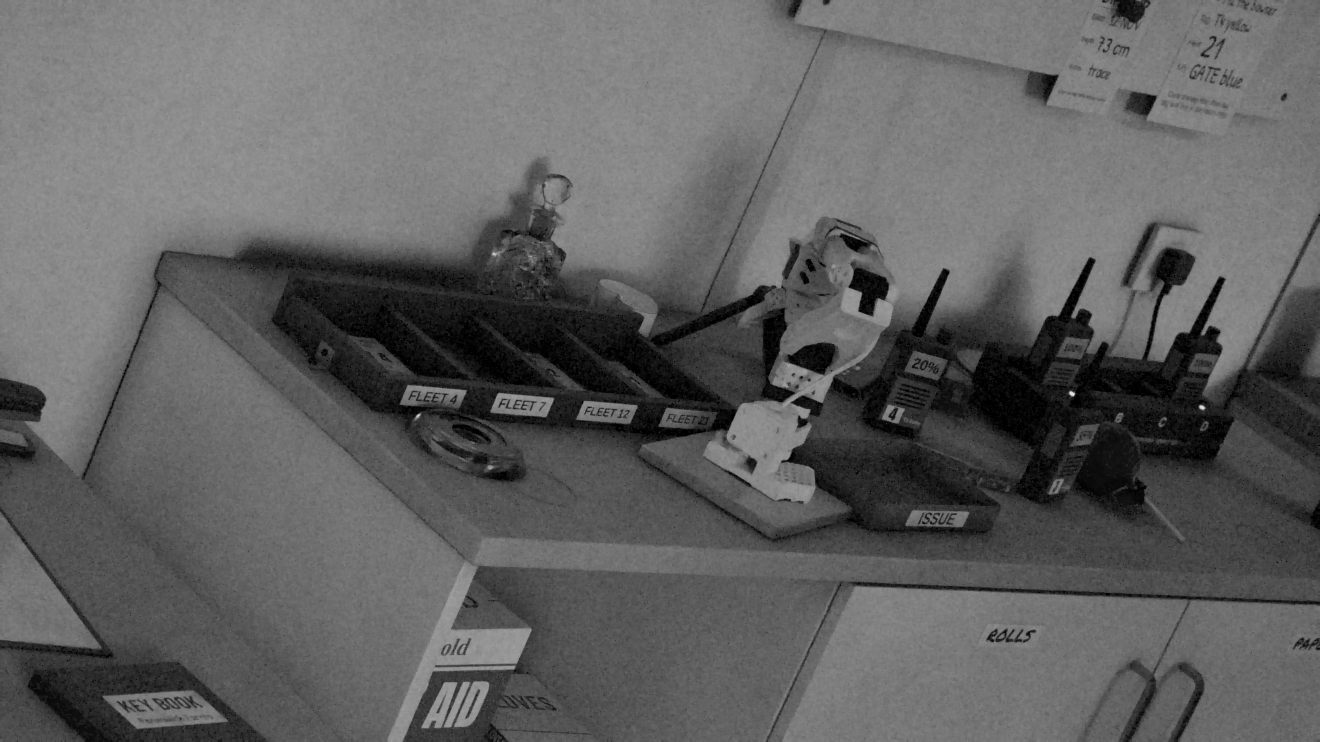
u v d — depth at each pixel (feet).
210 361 10.887
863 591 11.129
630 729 11.718
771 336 12.026
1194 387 13.478
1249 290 14.698
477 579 12.275
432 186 11.608
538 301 11.501
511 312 11.406
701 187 12.388
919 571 11.251
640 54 11.891
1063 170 13.565
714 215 12.499
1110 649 12.140
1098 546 12.070
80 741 9.076
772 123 12.449
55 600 9.724
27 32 10.333
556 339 11.519
